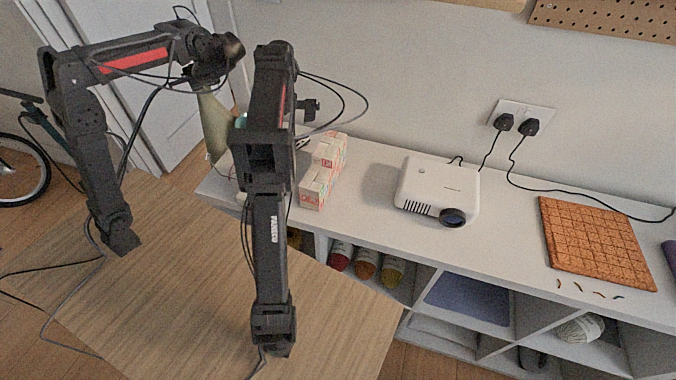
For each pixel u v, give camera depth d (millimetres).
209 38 625
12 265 715
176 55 594
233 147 447
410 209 835
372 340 635
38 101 1350
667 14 585
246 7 847
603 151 850
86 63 481
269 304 527
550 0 621
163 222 802
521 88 789
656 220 869
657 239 829
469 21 712
